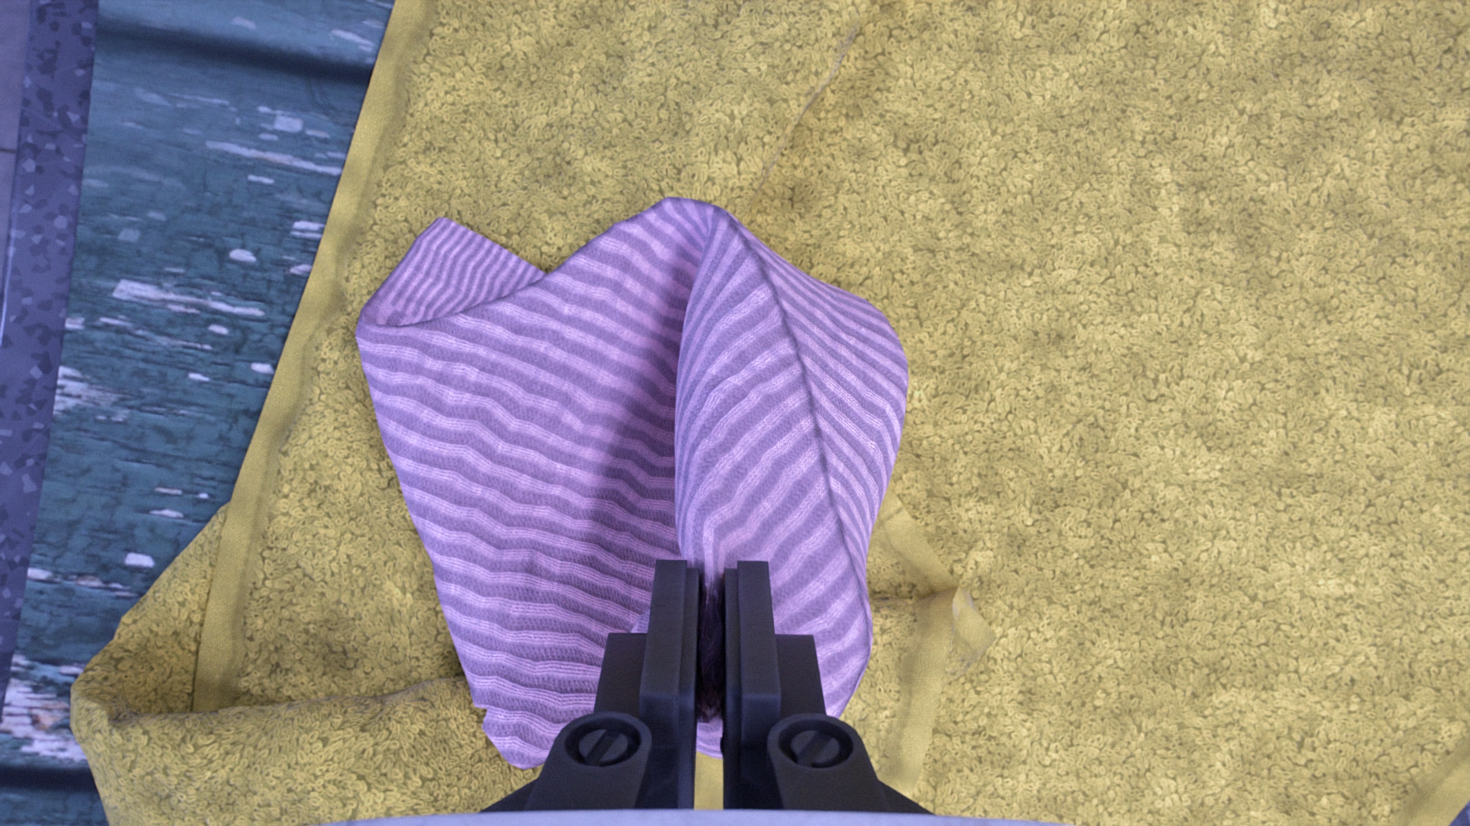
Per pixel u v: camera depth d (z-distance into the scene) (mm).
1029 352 264
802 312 210
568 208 248
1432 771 268
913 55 261
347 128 258
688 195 245
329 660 244
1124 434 266
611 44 256
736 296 206
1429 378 271
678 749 139
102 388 254
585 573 233
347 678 244
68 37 258
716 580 170
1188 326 267
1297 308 269
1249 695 267
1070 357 265
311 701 225
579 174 249
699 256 238
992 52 262
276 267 257
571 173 249
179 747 217
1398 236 270
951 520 261
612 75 254
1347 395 269
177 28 256
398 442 227
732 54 249
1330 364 269
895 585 256
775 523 182
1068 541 265
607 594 234
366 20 259
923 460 260
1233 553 268
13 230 257
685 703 137
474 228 251
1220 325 268
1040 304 264
